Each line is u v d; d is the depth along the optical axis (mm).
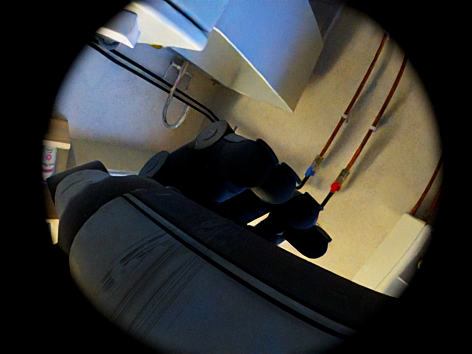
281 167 99
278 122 934
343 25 772
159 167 104
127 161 842
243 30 416
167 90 935
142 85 866
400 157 625
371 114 695
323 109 810
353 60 744
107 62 698
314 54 709
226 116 1142
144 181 51
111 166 728
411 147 604
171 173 104
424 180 569
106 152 808
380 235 639
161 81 889
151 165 112
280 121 928
